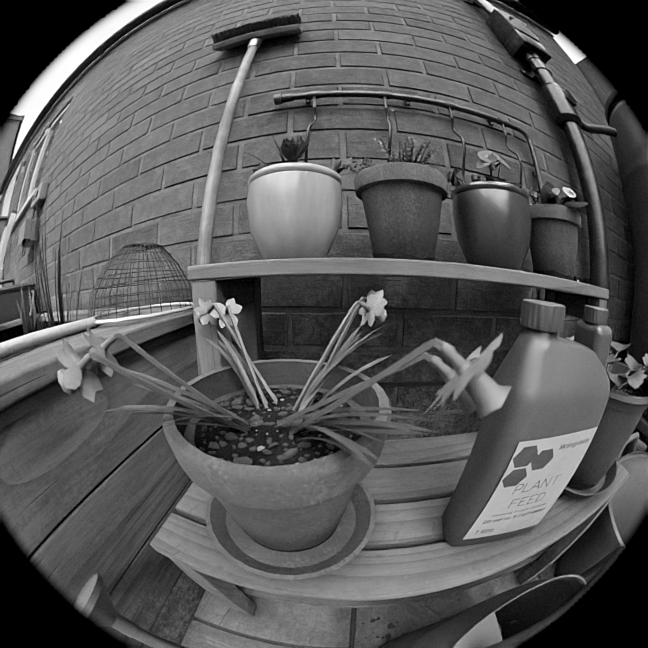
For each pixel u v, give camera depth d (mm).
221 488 98
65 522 70
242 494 97
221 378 219
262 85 369
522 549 100
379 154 392
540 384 106
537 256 283
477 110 329
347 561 135
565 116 201
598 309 93
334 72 348
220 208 442
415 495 228
